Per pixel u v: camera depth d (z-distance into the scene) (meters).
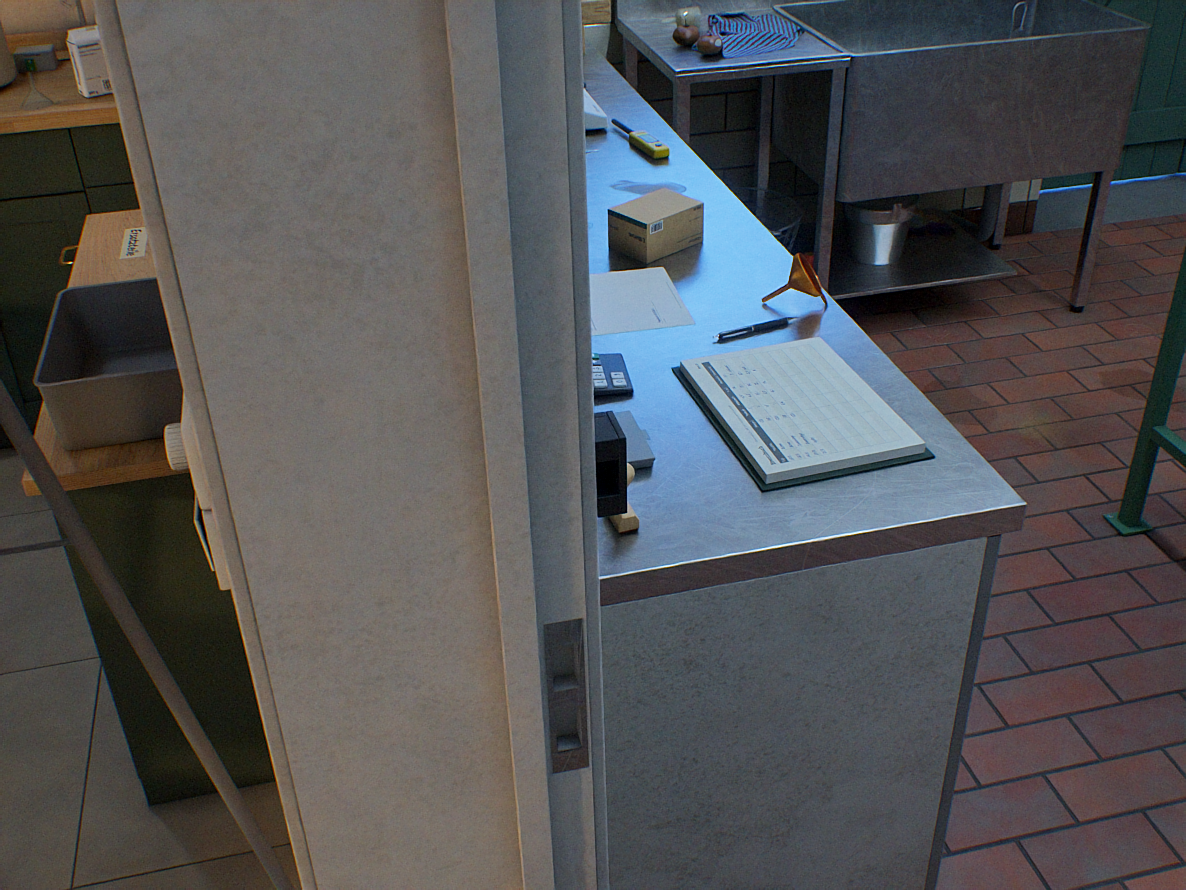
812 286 1.822
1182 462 2.635
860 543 1.396
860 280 3.634
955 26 3.788
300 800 1.024
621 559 1.358
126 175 2.934
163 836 2.186
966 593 1.481
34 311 3.058
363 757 1.016
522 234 0.809
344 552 0.906
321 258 0.785
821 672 1.491
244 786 2.275
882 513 1.418
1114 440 3.192
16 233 2.950
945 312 3.824
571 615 0.990
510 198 0.794
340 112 0.740
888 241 3.670
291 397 0.830
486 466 0.890
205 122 0.724
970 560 1.453
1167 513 2.916
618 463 0.936
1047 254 4.168
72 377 2.063
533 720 1.024
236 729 2.200
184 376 0.810
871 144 3.304
